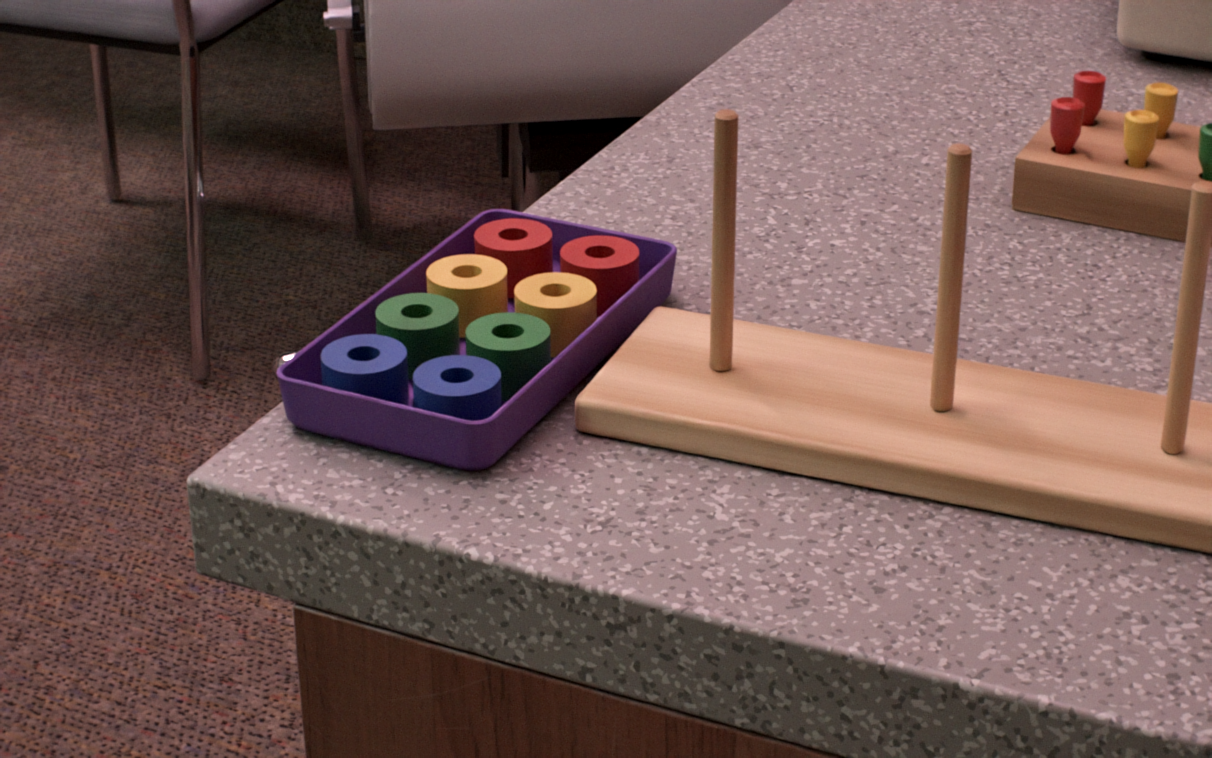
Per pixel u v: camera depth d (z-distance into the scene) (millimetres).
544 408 805
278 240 3132
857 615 702
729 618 701
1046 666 677
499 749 765
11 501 2522
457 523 749
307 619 778
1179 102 1087
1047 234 951
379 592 758
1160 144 976
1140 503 733
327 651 781
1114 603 707
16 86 3664
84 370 2797
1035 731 667
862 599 710
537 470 779
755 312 886
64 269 3052
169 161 3381
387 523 749
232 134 3474
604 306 871
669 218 963
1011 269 920
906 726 687
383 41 2161
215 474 776
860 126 1056
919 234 950
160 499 2528
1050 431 775
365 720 787
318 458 786
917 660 681
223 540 780
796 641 692
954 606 706
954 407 789
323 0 3748
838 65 1127
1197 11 1105
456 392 778
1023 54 1143
